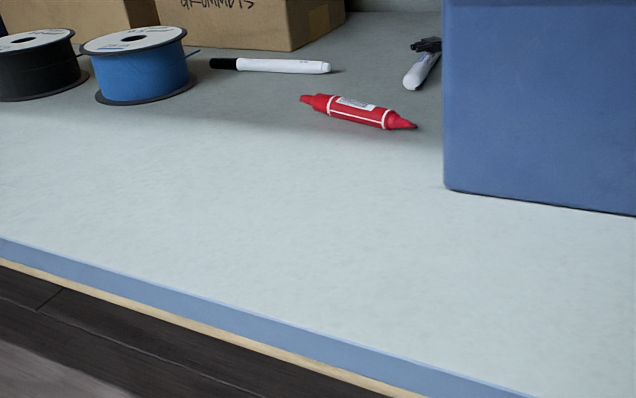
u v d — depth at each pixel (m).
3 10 0.772
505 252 0.248
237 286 0.245
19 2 0.749
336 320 0.220
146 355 0.481
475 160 0.281
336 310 0.225
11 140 0.438
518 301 0.219
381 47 0.575
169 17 0.654
